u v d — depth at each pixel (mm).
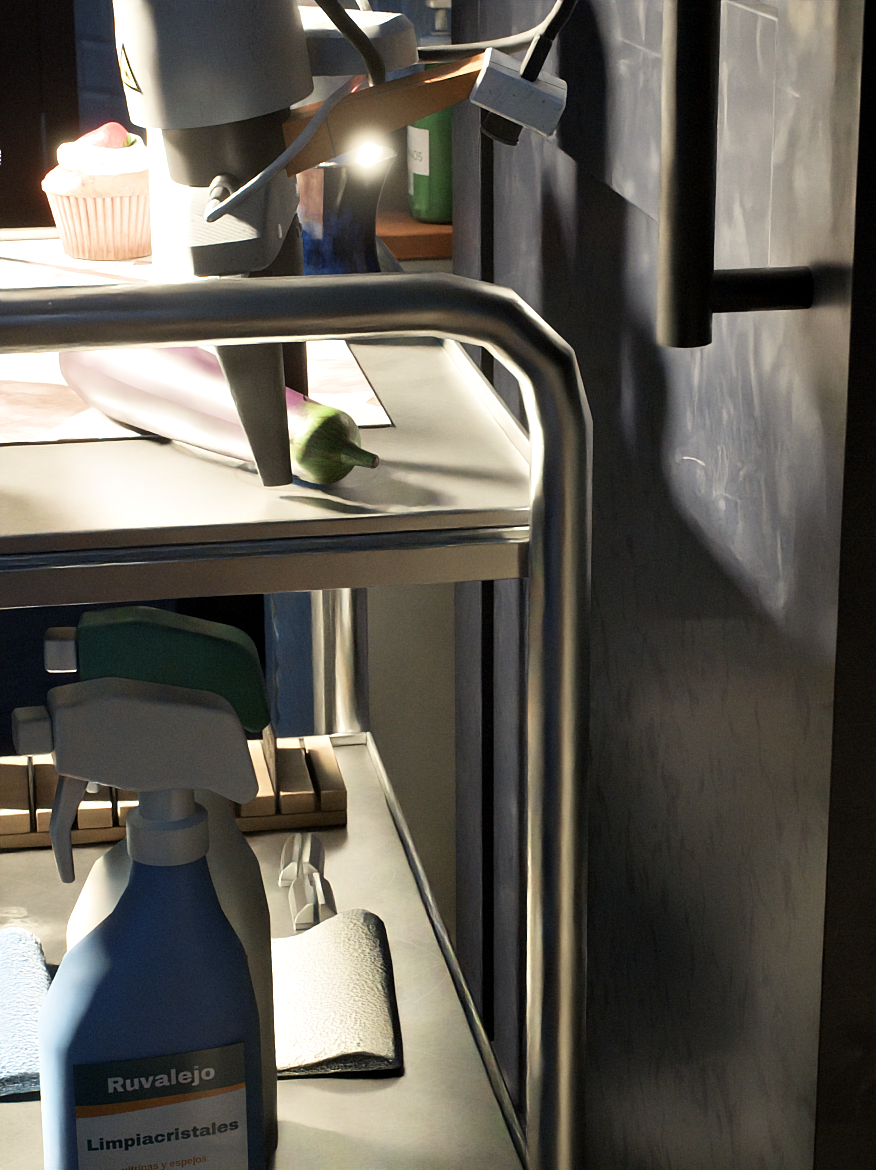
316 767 1655
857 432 1000
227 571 1018
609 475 1456
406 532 1033
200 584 1017
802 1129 1113
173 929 1109
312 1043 1335
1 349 960
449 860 2072
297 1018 1363
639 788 1427
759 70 1086
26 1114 1292
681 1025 1363
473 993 1978
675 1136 1391
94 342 963
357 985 1379
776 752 1119
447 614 2007
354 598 1727
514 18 1600
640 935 1446
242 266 1023
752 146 1103
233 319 967
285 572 1022
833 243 1000
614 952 1516
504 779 1848
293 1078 1325
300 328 973
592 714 1538
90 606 3582
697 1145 1343
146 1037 1111
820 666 1049
